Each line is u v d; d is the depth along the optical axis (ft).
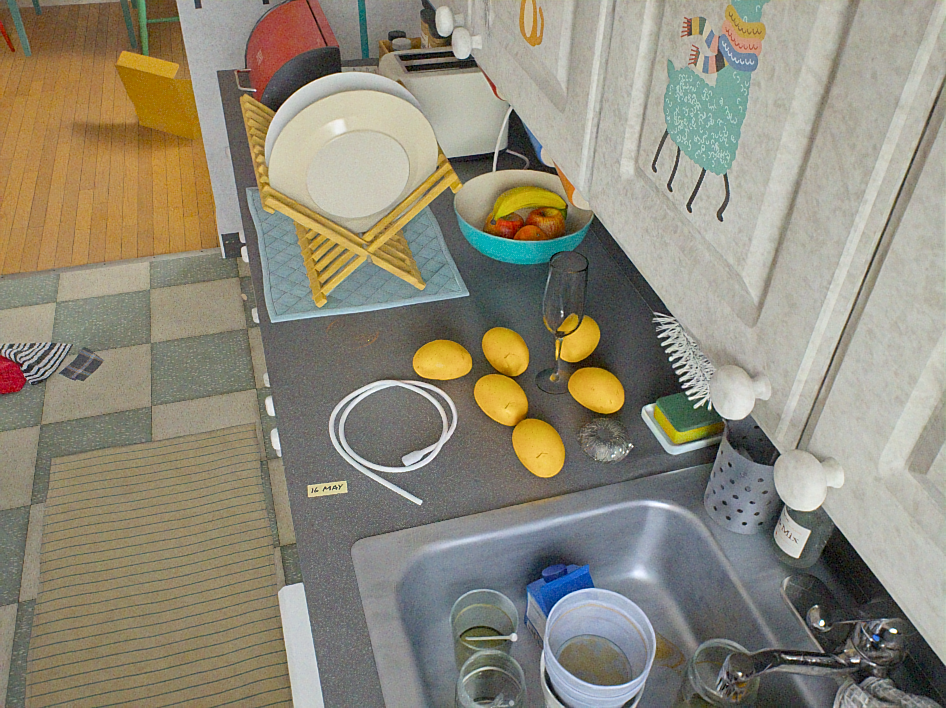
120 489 7.361
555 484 3.630
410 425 3.877
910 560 1.483
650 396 4.075
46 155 12.004
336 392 4.032
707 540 3.439
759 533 3.450
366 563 3.278
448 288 4.675
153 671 6.083
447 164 4.359
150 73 11.867
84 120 12.892
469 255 4.966
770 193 1.707
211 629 6.353
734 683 2.498
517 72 3.012
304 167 4.077
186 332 9.063
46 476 7.471
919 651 3.010
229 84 6.748
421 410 3.954
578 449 3.792
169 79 11.779
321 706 3.049
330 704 2.852
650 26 2.079
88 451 7.674
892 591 1.560
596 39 2.351
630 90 2.205
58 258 10.055
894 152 1.379
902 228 1.374
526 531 3.460
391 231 4.387
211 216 10.879
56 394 8.273
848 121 1.453
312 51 5.862
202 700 5.921
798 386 1.723
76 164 11.829
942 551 1.408
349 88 4.129
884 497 1.521
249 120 4.691
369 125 4.020
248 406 8.223
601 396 3.859
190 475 7.507
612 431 3.742
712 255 1.987
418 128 4.167
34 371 8.347
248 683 6.024
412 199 4.431
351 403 3.945
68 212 10.852
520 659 3.480
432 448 3.735
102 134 12.553
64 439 7.818
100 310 9.312
